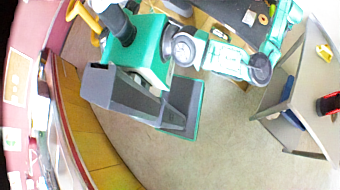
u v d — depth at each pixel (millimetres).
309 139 1387
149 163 1432
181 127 1072
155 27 376
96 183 725
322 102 495
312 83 550
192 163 1421
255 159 1401
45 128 554
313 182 1310
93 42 1220
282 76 1235
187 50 393
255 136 1428
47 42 1053
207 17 1113
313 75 554
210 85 1503
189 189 1390
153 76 414
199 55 406
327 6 414
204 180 1397
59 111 667
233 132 1442
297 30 804
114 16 263
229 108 1470
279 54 413
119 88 284
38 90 410
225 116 1463
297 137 1162
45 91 557
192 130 1215
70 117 836
